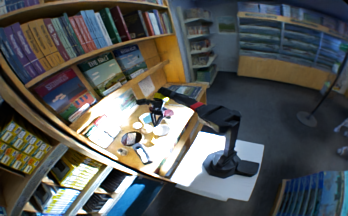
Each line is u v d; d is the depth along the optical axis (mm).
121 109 860
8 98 108
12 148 122
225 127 332
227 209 743
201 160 639
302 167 824
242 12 1290
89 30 309
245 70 2433
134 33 580
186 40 1704
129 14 459
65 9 192
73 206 233
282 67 1895
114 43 466
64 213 199
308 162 833
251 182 463
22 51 154
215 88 2406
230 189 463
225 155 457
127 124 879
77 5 202
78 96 512
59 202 201
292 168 871
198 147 714
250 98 1977
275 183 816
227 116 339
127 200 523
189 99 463
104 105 626
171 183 1098
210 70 2223
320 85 1597
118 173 505
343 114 1052
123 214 499
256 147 623
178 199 934
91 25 301
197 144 733
